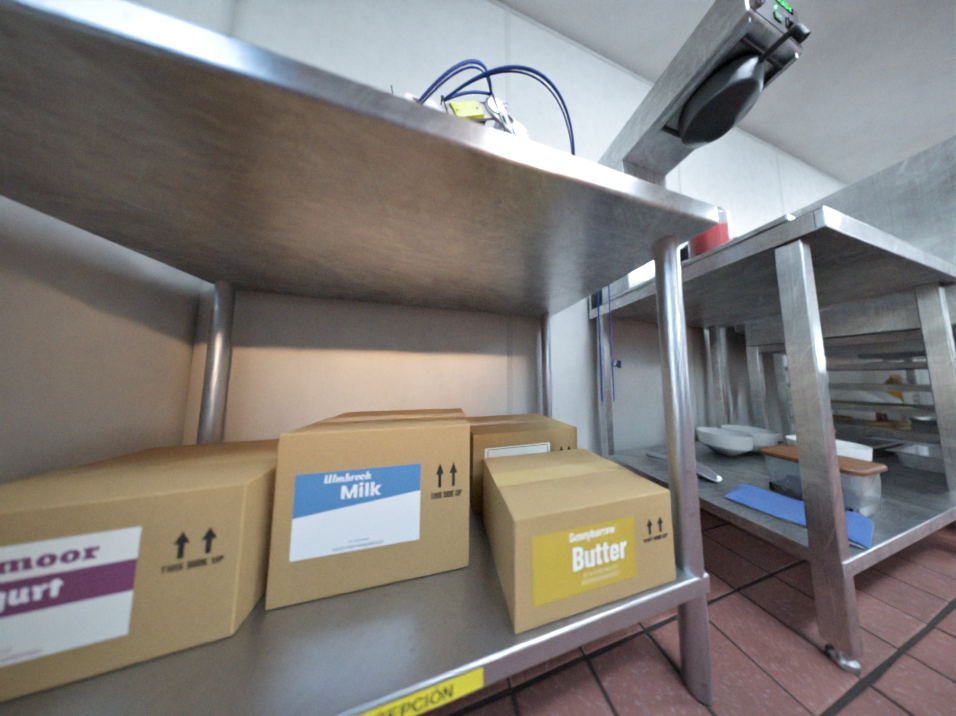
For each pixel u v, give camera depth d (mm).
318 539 311
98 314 435
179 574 252
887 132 1537
